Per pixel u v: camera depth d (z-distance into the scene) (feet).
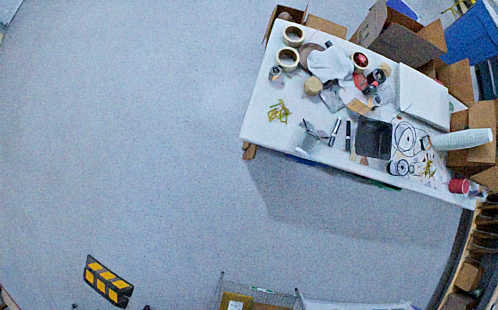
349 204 4.869
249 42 5.233
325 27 4.347
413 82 2.510
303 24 3.996
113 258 4.785
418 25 3.154
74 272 4.725
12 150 5.081
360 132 2.557
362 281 4.681
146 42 5.281
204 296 4.701
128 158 5.008
